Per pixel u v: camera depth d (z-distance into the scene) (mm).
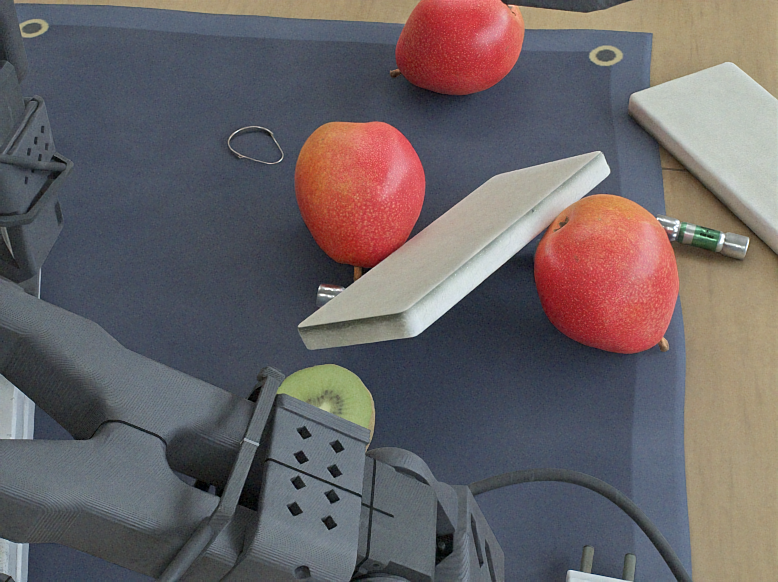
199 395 357
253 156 825
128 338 718
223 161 822
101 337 351
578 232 662
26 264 636
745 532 628
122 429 337
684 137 811
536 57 895
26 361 346
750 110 831
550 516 633
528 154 824
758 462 657
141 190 801
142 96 869
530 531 627
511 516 633
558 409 681
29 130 604
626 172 810
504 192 741
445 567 386
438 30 817
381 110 855
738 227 777
